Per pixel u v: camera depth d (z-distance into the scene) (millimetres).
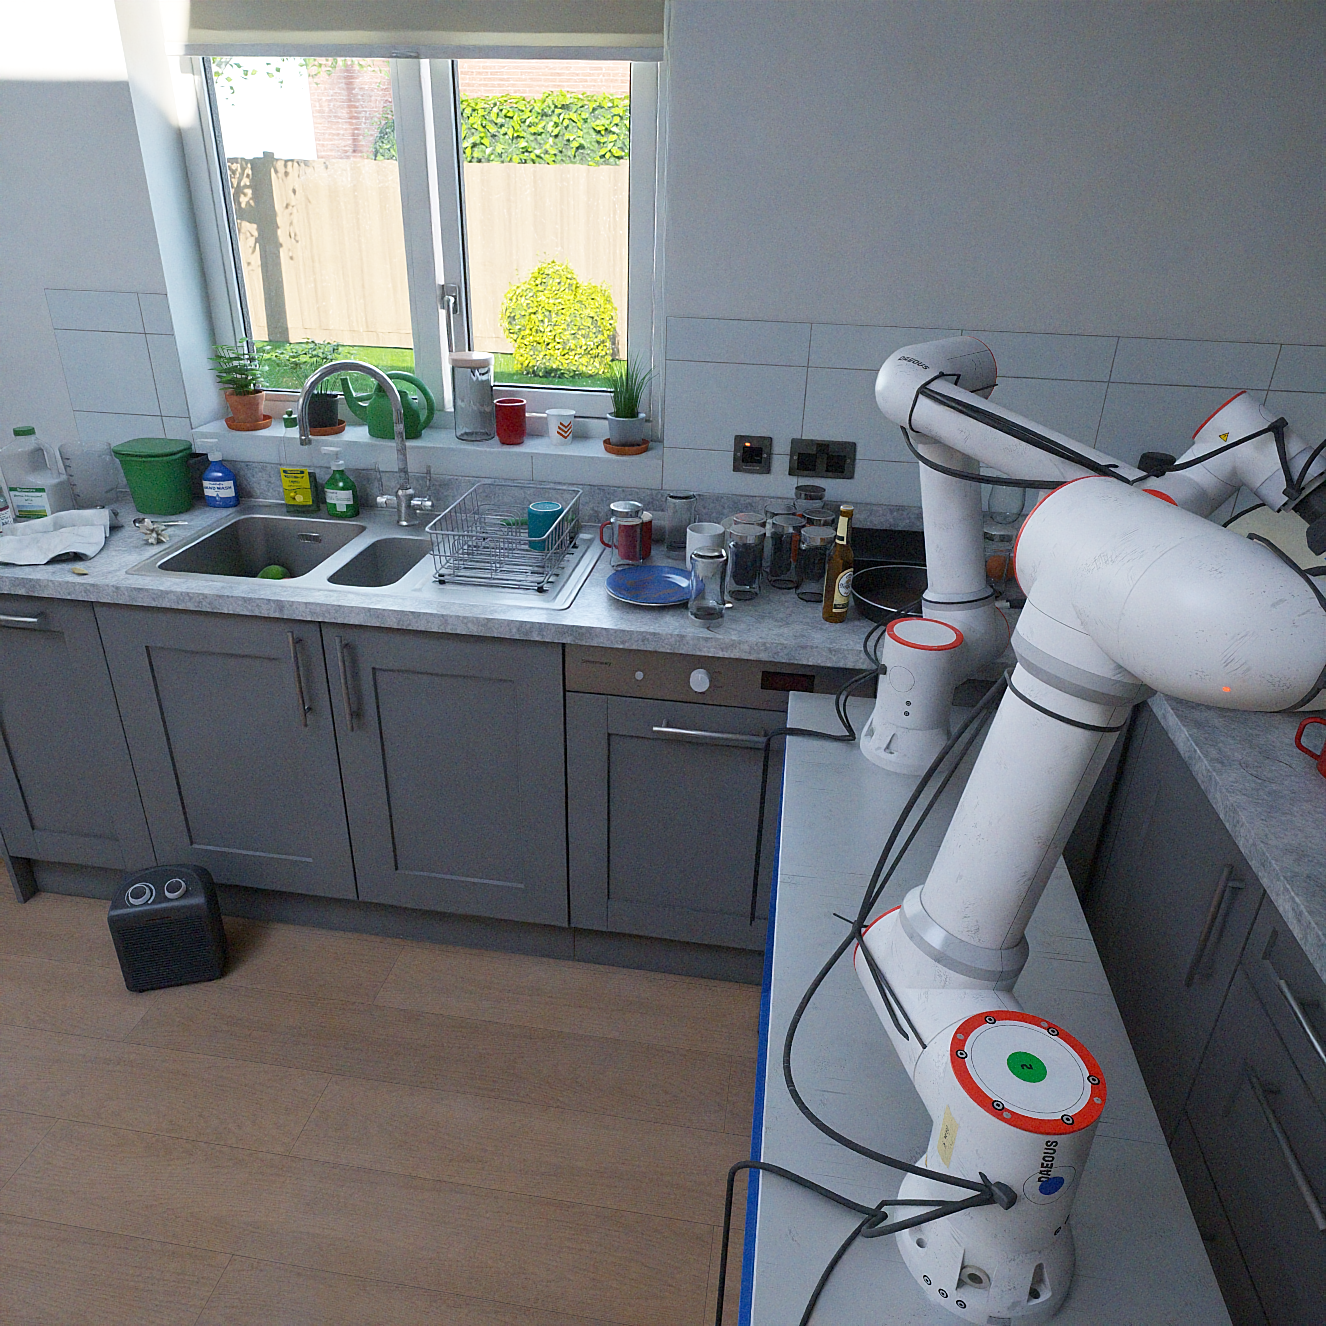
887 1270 824
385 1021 2125
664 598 1937
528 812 2065
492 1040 2085
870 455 2213
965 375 1427
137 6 2125
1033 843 787
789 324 2119
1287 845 1263
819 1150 925
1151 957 1641
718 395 2208
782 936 1188
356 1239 1688
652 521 2250
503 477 2371
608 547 2160
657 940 2233
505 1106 1938
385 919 2334
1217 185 1896
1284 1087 1189
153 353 2371
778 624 1861
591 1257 1670
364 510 2431
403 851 2174
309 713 2041
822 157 1978
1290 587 599
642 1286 1628
